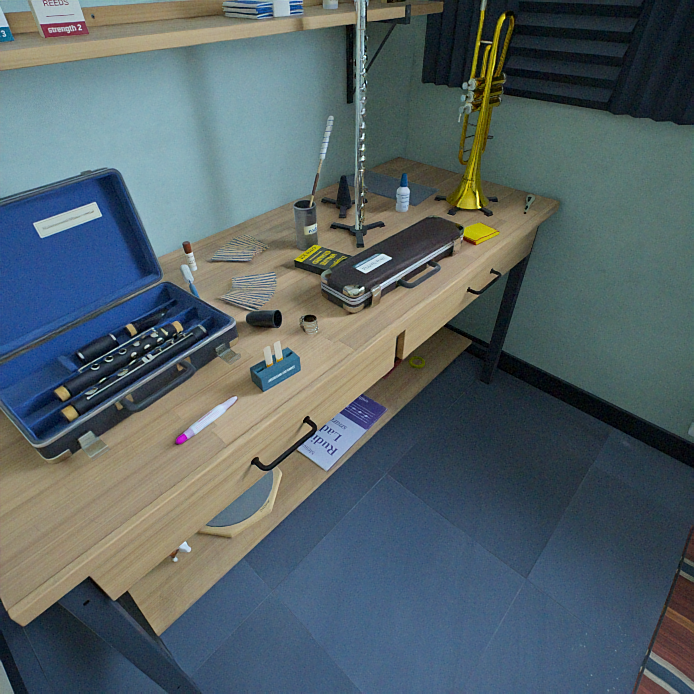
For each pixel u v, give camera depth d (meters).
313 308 0.921
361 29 0.874
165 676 0.874
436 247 1.013
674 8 0.975
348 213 1.264
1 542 0.555
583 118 1.220
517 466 1.504
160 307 0.893
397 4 1.113
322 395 0.819
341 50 1.238
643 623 1.146
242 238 1.143
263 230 1.190
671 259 1.243
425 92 1.495
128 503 0.593
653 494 1.421
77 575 0.535
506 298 1.526
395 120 1.541
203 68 0.982
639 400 1.516
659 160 1.151
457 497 1.420
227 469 0.701
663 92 1.061
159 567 1.093
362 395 1.507
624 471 1.486
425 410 1.695
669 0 0.985
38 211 0.743
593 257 1.386
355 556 1.283
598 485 1.447
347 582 1.230
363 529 1.343
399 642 1.121
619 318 1.424
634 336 1.420
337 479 1.474
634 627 1.140
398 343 0.999
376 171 1.512
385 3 1.142
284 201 1.330
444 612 1.171
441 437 1.598
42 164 0.841
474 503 1.403
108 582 0.612
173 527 0.665
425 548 1.298
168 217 1.078
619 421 1.593
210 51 0.977
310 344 0.835
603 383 1.577
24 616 0.503
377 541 1.315
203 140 1.056
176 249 1.133
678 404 1.431
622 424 1.591
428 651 1.105
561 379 1.684
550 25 1.138
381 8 1.028
